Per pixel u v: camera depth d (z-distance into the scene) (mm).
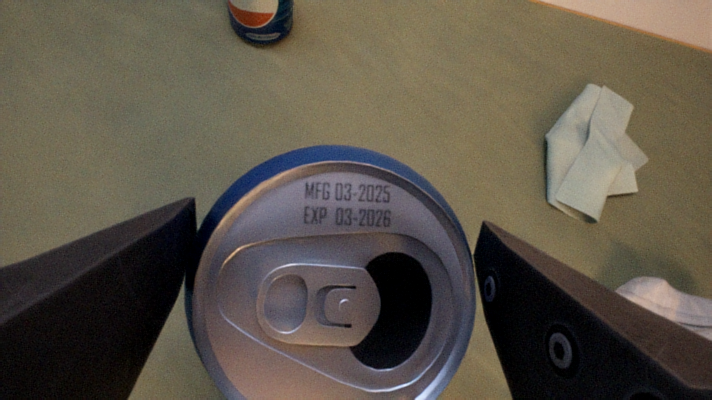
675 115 501
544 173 441
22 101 384
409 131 435
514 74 485
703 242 441
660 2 509
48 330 55
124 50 420
